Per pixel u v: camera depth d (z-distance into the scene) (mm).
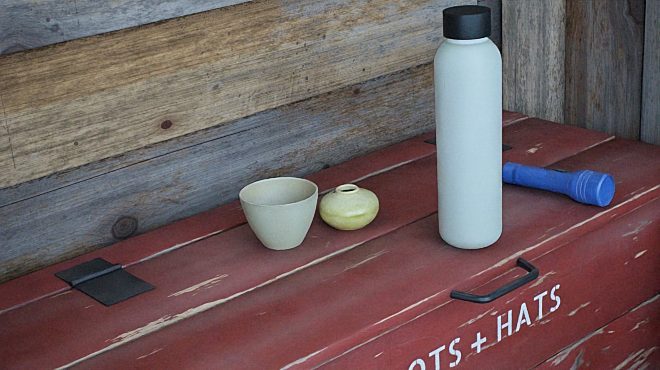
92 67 1397
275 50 1590
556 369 1494
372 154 1703
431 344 1298
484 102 1265
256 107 1586
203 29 1500
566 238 1384
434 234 1394
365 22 1697
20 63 1331
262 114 1605
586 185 1435
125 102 1439
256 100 1583
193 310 1232
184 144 1523
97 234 1456
